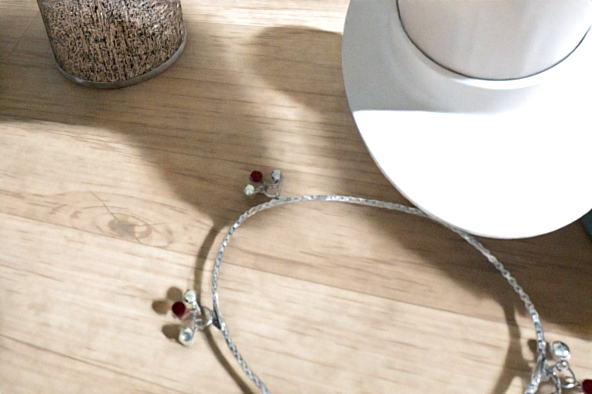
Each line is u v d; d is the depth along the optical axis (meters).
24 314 0.199
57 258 0.213
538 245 0.184
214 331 0.183
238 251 0.202
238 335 0.181
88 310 0.196
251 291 0.190
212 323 0.185
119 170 0.240
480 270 0.182
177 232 0.212
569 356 0.155
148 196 0.227
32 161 0.252
